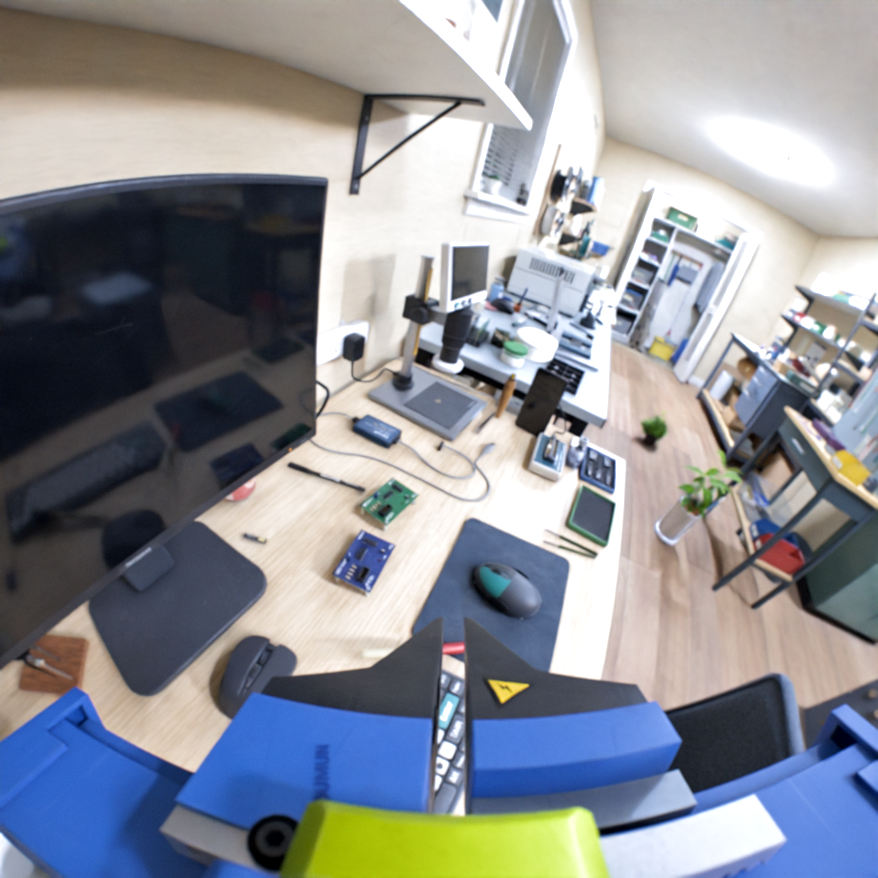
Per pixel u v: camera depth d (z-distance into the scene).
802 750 0.160
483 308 1.216
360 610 0.406
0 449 0.126
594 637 0.421
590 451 0.768
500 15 0.529
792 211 2.139
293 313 0.322
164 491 0.268
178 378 0.240
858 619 1.009
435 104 0.433
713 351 3.499
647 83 1.447
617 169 3.076
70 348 0.152
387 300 0.825
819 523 1.313
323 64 0.291
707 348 3.525
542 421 0.757
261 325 0.294
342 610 0.401
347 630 0.381
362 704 0.057
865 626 0.989
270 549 0.444
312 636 0.365
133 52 0.156
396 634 0.390
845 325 1.732
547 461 0.679
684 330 4.172
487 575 0.448
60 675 0.217
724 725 0.258
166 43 0.173
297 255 0.289
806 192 1.602
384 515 0.503
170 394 0.239
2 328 0.108
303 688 0.061
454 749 0.280
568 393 0.870
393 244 0.728
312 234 0.290
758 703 0.238
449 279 0.552
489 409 0.839
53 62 0.110
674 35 0.861
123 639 0.278
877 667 0.889
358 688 0.062
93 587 0.219
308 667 0.335
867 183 0.944
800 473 1.335
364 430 0.658
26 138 0.129
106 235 0.142
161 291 0.195
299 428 0.420
